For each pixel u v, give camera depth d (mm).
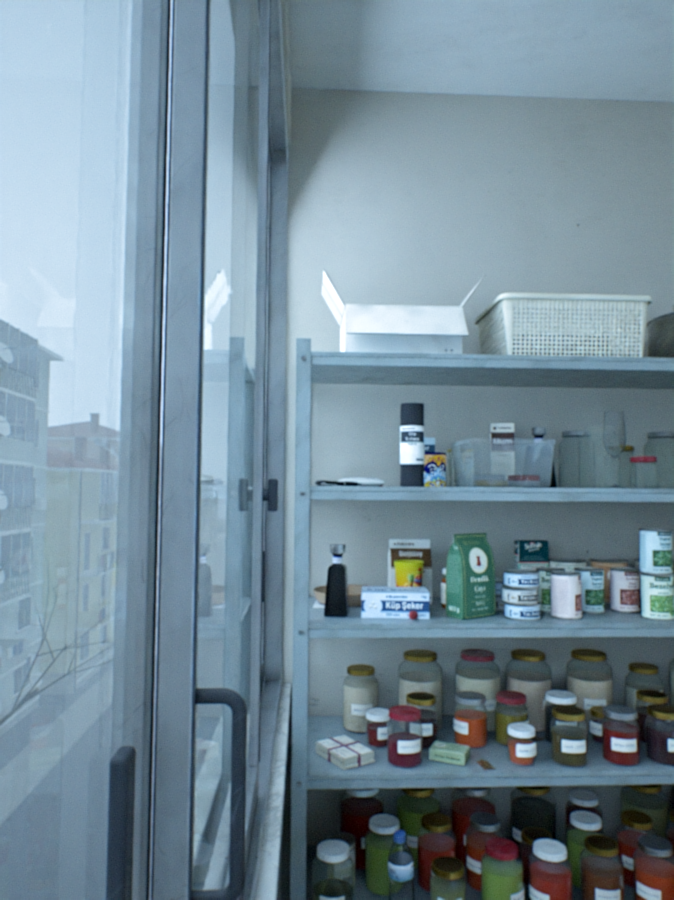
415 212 2093
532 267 2101
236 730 483
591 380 1935
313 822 1960
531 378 1909
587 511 2060
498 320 1775
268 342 2021
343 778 1558
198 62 506
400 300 2073
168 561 481
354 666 1897
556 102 2139
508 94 2126
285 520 2012
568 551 2049
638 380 1929
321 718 1944
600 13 1765
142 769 487
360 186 2089
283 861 1949
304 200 2077
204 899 475
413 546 1905
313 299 2059
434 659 1863
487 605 1686
